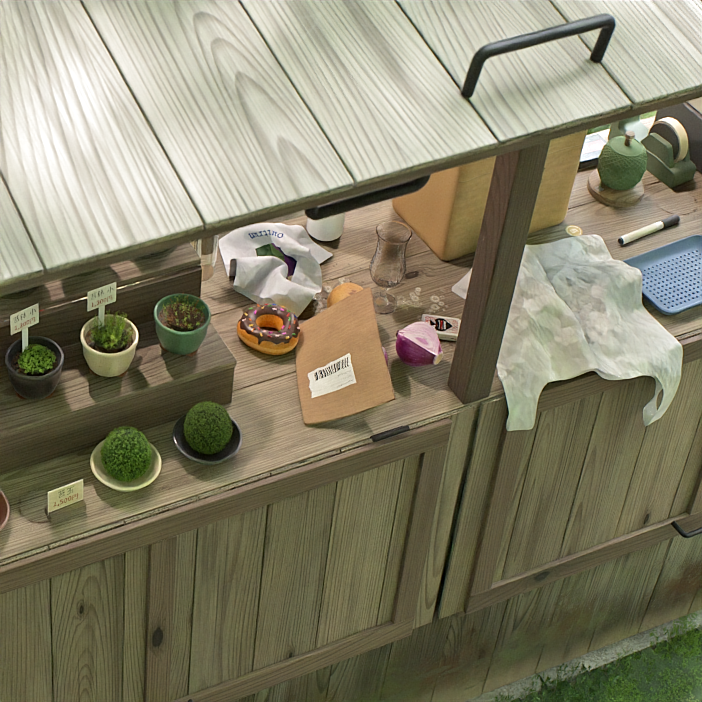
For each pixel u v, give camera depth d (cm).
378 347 240.5
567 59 119.6
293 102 115.4
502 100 116.5
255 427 240.2
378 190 117.4
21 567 221.9
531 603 288.8
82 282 238.5
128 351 230.8
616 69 119.2
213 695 259.0
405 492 248.4
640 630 312.3
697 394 263.9
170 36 119.0
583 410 254.0
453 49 119.7
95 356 231.4
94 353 230.7
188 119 113.8
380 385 238.1
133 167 110.6
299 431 239.4
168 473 233.7
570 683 309.7
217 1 121.7
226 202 109.1
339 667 276.6
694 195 279.6
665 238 271.1
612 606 301.7
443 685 295.0
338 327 247.6
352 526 248.4
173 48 118.2
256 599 249.9
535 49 120.1
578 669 310.7
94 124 112.9
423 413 241.7
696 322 255.5
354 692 283.9
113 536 225.6
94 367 233.3
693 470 277.5
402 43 119.9
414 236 272.8
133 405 235.6
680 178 280.3
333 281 264.5
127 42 118.4
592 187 279.6
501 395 244.3
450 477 250.7
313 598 255.7
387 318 257.6
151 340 241.8
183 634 247.9
